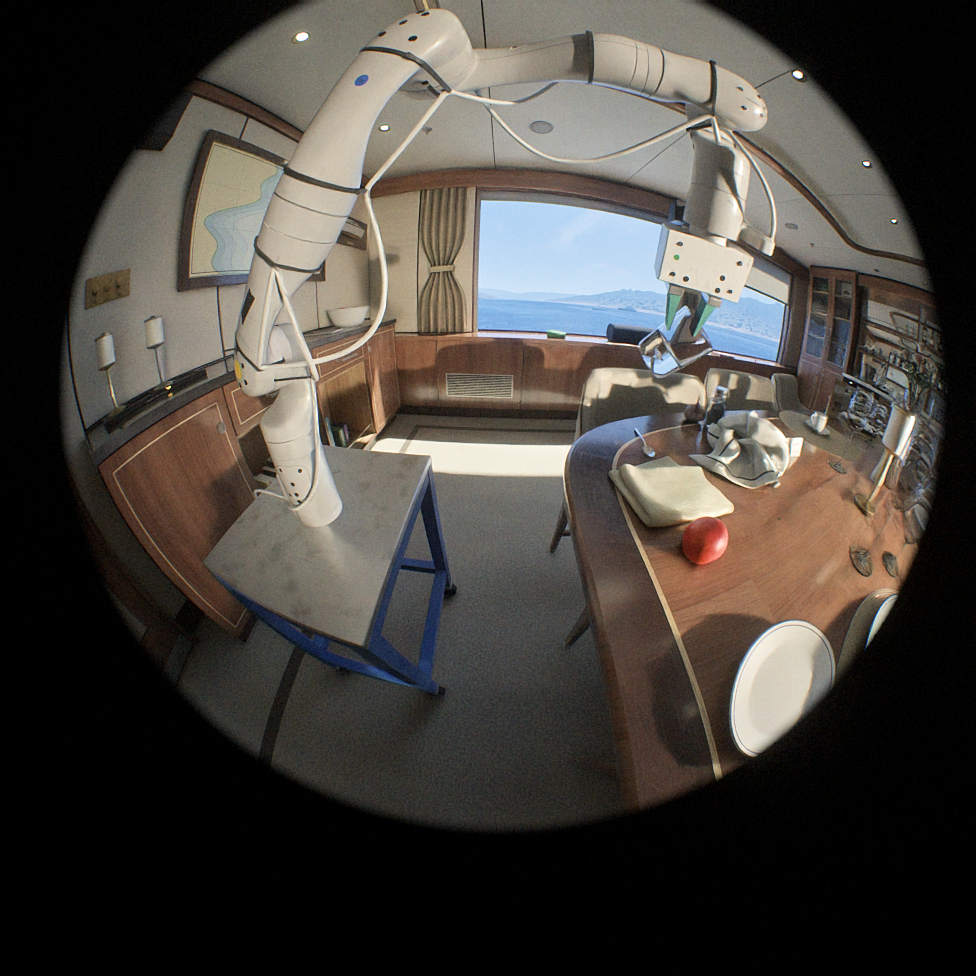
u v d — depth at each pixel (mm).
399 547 355
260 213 696
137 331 237
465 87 142
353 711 278
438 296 2027
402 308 2108
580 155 1324
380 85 93
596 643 153
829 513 178
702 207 182
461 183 1657
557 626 673
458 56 95
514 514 1228
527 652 581
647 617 160
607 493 337
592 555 240
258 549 258
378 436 1822
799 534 179
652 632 144
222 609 284
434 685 386
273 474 856
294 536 310
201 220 385
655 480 331
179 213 265
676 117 632
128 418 165
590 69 99
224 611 288
